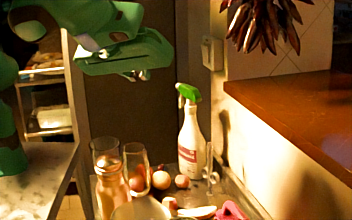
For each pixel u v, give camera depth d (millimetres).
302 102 768
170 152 1840
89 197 1336
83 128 1345
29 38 520
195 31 1885
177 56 1754
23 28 498
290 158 662
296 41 728
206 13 1881
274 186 734
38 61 2260
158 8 1604
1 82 939
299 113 705
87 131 1364
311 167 594
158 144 1753
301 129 628
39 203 863
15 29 502
